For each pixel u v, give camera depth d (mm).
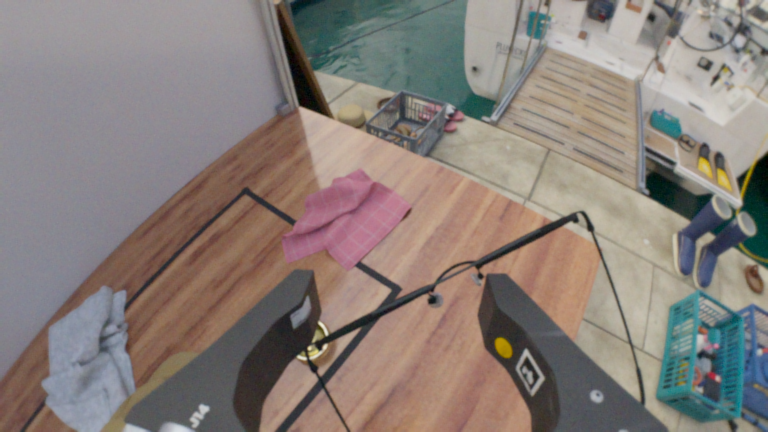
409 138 1465
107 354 413
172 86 511
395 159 666
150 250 554
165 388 75
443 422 380
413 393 404
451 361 427
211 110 618
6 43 230
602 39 2978
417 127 1841
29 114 308
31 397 366
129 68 420
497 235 547
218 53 555
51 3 256
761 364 885
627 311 1138
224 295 496
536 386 89
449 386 407
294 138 725
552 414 74
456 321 461
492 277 120
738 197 1858
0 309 356
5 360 380
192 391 76
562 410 69
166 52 463
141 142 514
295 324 111
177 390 75
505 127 1850
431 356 433
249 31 584
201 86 566
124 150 489
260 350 95
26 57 266
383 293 493
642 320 1107
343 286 502
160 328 461
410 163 658
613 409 66
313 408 395
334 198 570
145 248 557
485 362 423
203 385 78
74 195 435
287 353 112
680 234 1265
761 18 2614
